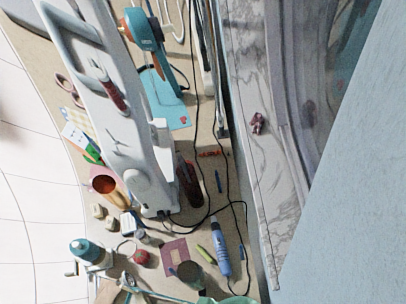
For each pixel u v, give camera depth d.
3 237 1.647
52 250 1.638
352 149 0.150
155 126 0.852
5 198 1.698
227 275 0.788
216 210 0.867
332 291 0.234
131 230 0.830
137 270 0.819
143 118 0.667
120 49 0.688
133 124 0.610
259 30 0.702
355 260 0.177
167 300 0.798
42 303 1.562
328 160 0.188
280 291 0.570
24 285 1.586
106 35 0.641
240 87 0.682
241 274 0.818
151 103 0.955
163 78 0.926
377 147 0.128
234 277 0.816
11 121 1.794
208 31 0.704
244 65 0.691
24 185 1.722
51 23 0.616
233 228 0.853
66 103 0.936
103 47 0.632
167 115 0.950
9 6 0.950
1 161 1.743
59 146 1.789
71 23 0.621
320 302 0.278
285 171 0.629
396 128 0.117
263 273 0.931
